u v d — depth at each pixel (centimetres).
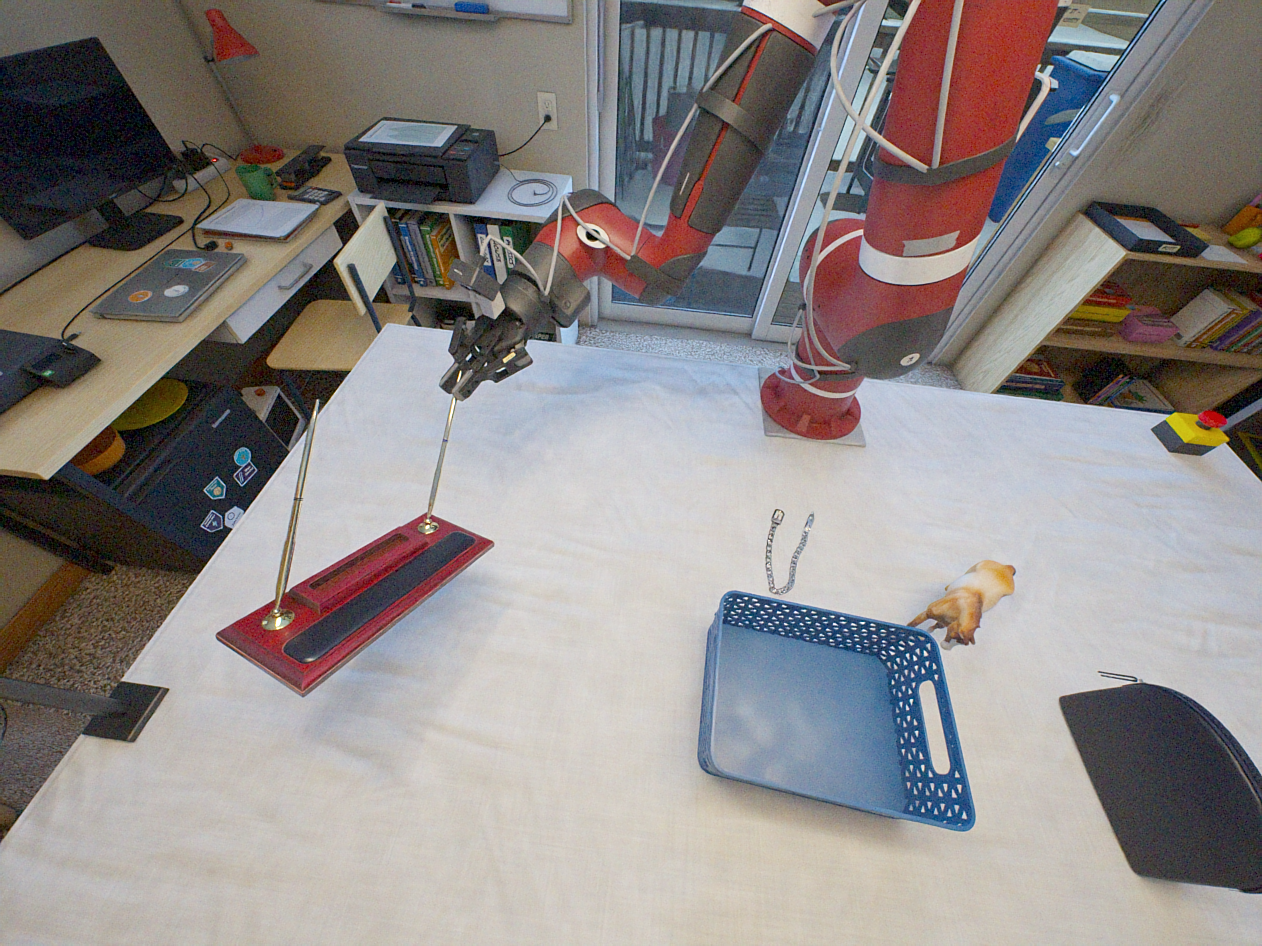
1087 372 217.2
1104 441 92.9
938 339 52.3
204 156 162.3
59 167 118.5
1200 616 70.0
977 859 50.5
